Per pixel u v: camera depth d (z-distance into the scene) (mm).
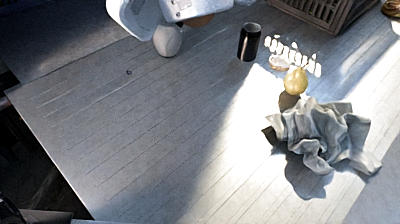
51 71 833
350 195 613
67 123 713
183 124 726
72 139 681
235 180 626
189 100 782
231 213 576
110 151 663
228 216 572
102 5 1108
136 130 707
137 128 711
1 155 945
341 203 600
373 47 988
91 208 572
